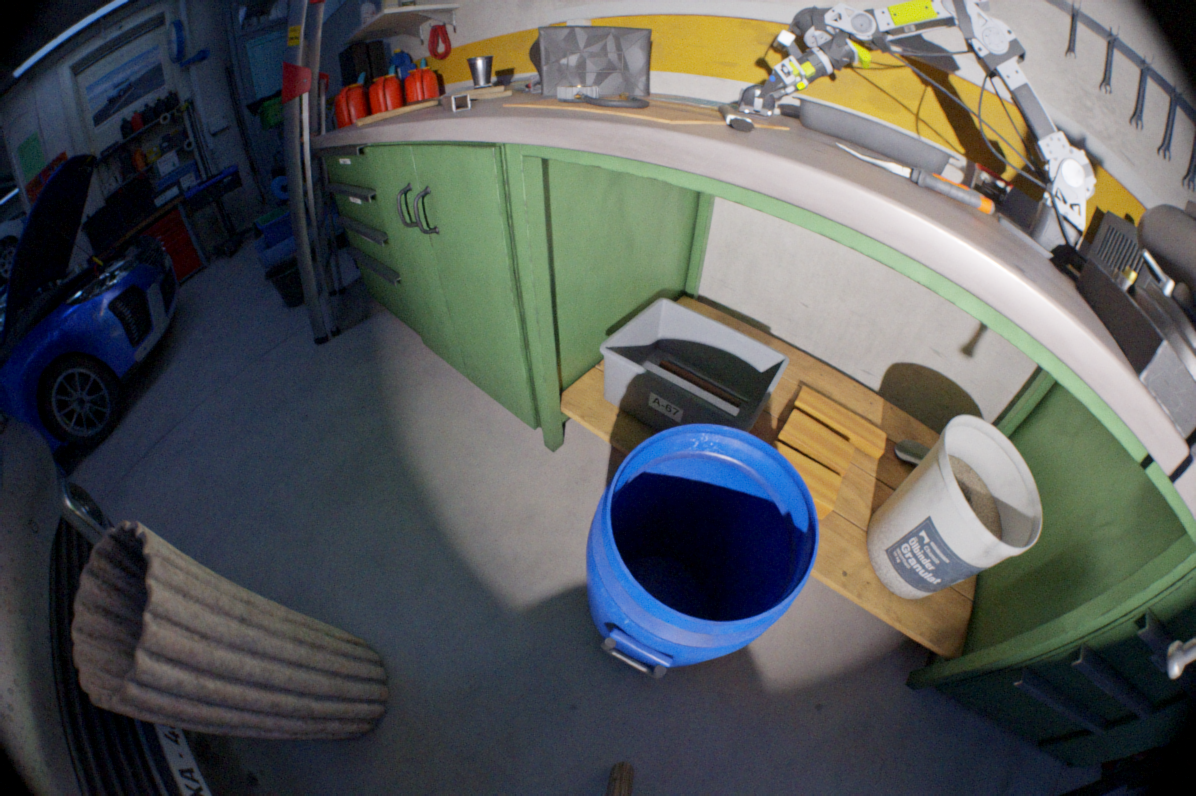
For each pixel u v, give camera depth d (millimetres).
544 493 1017
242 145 2472
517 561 885
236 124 2264
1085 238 344
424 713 615
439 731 591
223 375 1370
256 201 2992
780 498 518
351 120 1254
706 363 1075
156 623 182
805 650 699
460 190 636
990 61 190
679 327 1065
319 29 816
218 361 1450
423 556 881
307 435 1135
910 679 573
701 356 1072
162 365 1470
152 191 1776
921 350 938
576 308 921
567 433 1155
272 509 930
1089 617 168
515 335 816
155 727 161
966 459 595
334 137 809
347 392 1277
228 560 788
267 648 346
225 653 266
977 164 475
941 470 491
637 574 858
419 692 648
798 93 759
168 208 1863
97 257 1356
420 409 1220
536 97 755
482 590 831
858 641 689
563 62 754
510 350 873
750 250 1203
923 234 211
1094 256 303
